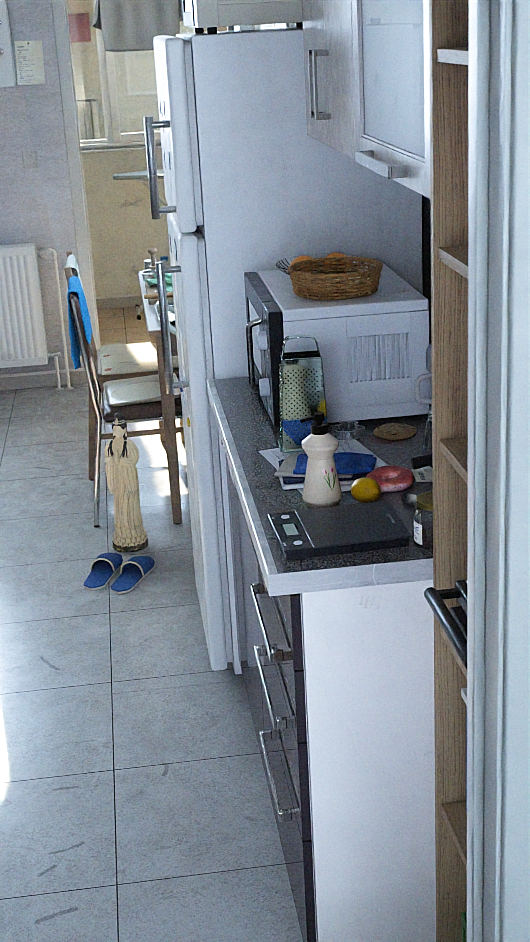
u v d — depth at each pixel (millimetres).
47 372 6525
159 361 4441
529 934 1400
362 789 2212
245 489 2425
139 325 7761
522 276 1151
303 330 2673
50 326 6458
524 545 1241
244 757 3178
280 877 2729
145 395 4672
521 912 1389
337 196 3104
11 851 2864
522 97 1098
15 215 6253
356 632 2108
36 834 2919
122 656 3718
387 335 2713
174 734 3297
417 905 2310
